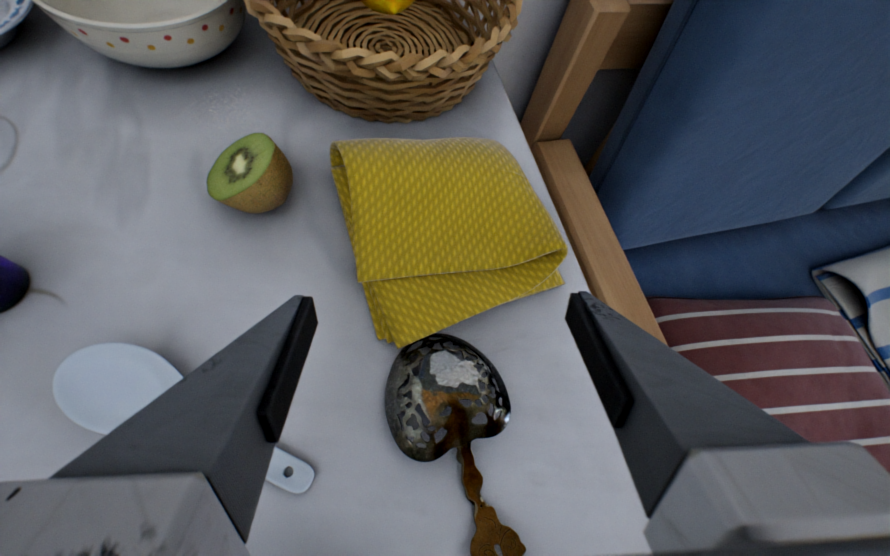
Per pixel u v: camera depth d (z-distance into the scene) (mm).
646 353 77
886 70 544
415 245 264
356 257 255
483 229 276
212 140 301
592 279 561
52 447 208
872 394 627
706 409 65
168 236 265
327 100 326
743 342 621
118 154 283
